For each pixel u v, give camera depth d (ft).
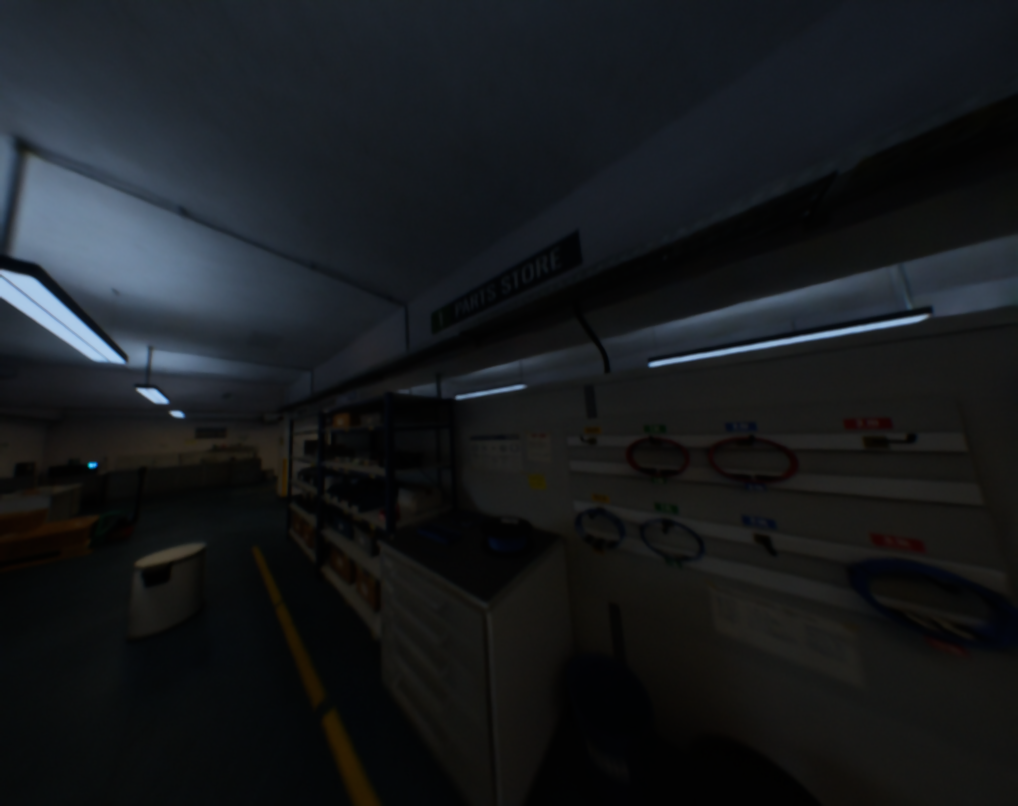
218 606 5.790
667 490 3.054
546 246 3.799
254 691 3.816
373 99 2.502
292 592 6.209
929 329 2.002
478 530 4.151
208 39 2.089
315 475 8.780
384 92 2.453
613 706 3.143
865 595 1.954
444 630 2.775
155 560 5.221
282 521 11.467
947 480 1.902
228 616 5.451
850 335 2.250
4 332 7.269
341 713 3.470
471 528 4.246
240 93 2.423
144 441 18.272
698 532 2.806
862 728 2.126
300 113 2.589
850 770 2.155
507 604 2.629
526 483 4.474
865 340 2.197
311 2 1.929
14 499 10.727
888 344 2.128
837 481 2.198
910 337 2.055
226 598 6.070
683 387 3.043
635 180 3.012
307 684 3.891
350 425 6.440
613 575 3.410
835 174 1.698
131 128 2.661
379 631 4.475
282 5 1.938
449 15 2.013
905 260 2.437
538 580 3.154
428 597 2.997
